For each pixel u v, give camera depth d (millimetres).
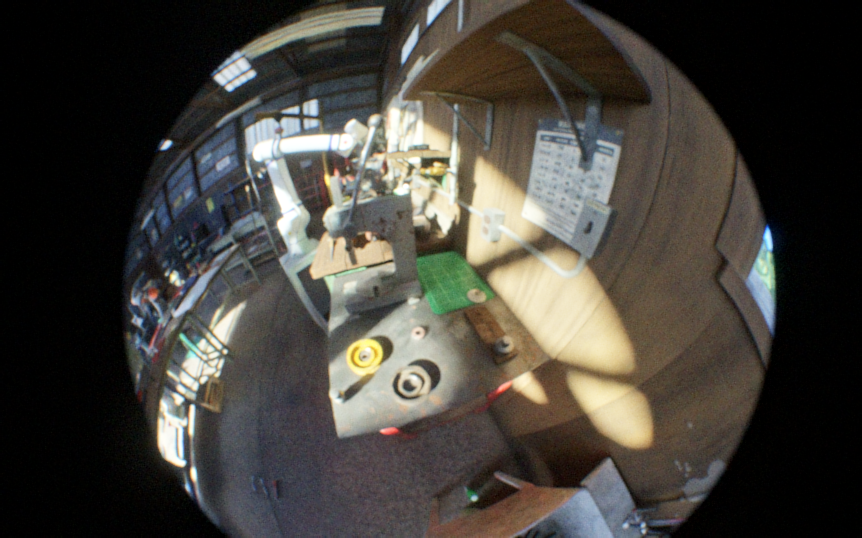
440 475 785
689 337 120
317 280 2059
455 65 151
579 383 391
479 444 941
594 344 339
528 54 75
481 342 535
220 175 1708
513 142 375
